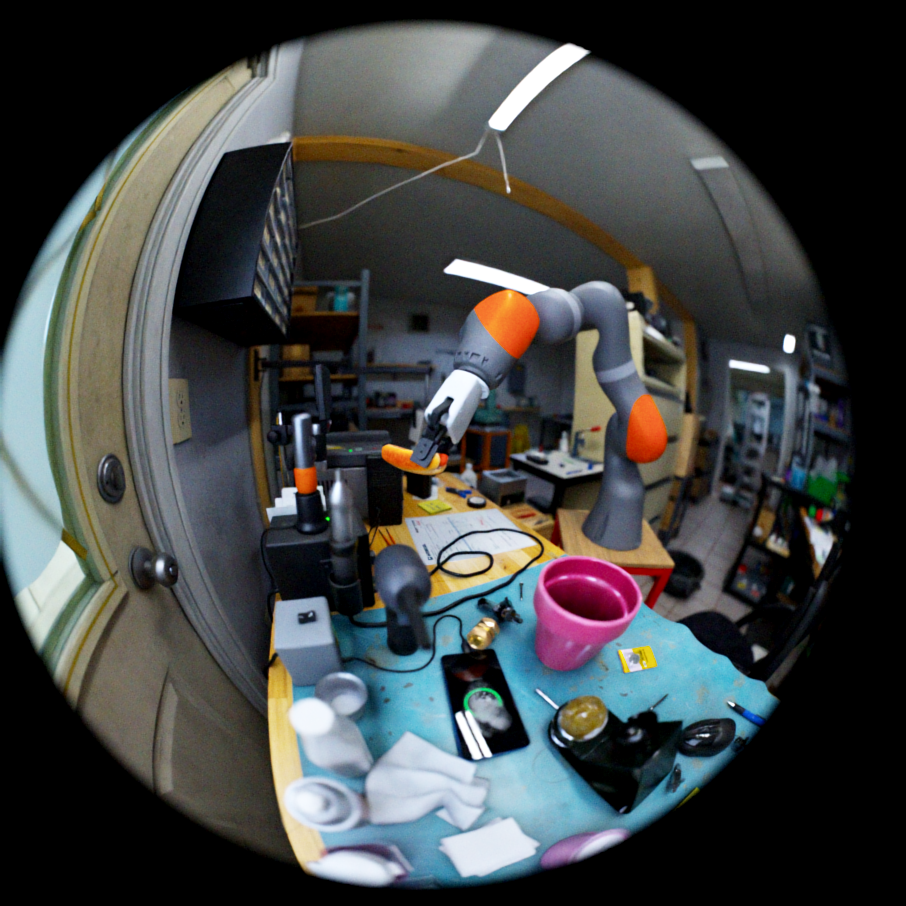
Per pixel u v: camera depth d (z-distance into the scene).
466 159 0.801
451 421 0.408
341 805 0.054
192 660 0.264
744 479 1.980
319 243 1.712
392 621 0.292
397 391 3.699
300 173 0.813
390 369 1.097
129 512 0.224
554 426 4.848
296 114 0.356
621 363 0.590
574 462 1.341
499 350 0.428
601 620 0.284
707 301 1.389
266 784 0.190
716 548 1.385
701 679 0.131
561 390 4.661
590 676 0.232
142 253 0.160
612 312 0.526
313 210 1.224
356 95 0.322
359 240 1.752
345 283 1.192
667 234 0.861
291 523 0.380
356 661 0.289
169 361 0.312
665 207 0.623
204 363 0.463
